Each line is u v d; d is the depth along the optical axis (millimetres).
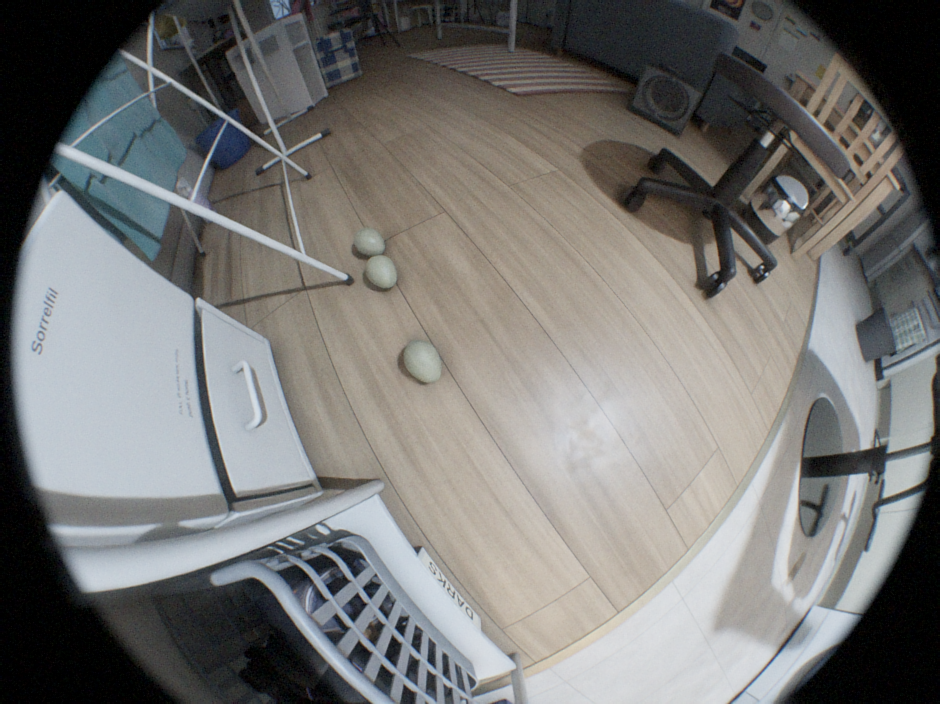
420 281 528
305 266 550
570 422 437
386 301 514
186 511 120
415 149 701
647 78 690
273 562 162
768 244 605
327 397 449
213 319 297
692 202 530
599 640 283
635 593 318
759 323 505
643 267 547
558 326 495
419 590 299
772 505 338
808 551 242
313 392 452
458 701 131
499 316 502
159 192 134
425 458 418
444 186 629
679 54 635
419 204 606
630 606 305
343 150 728
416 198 614
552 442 426
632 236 579
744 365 465
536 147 704
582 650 276
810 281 586
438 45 1463
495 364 471
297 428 428
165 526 88
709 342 485
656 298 520
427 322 498
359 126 794
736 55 821
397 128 764
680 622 270
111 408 79
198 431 189
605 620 301
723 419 426
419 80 992
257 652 120
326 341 486
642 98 808
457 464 415
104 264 85
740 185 404
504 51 1293
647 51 772
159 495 98
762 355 473
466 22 2600
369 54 1509
